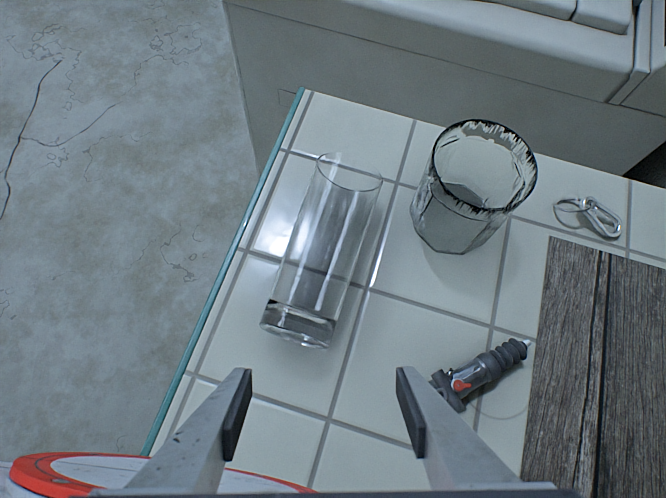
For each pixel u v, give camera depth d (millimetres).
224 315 365
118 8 1680
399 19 497
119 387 1161
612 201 425
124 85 1541
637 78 474
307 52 585
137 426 1127
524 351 346
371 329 366
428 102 600
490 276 390
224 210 1373
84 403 1142
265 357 354
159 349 1203
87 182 1388
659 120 515
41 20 1638
